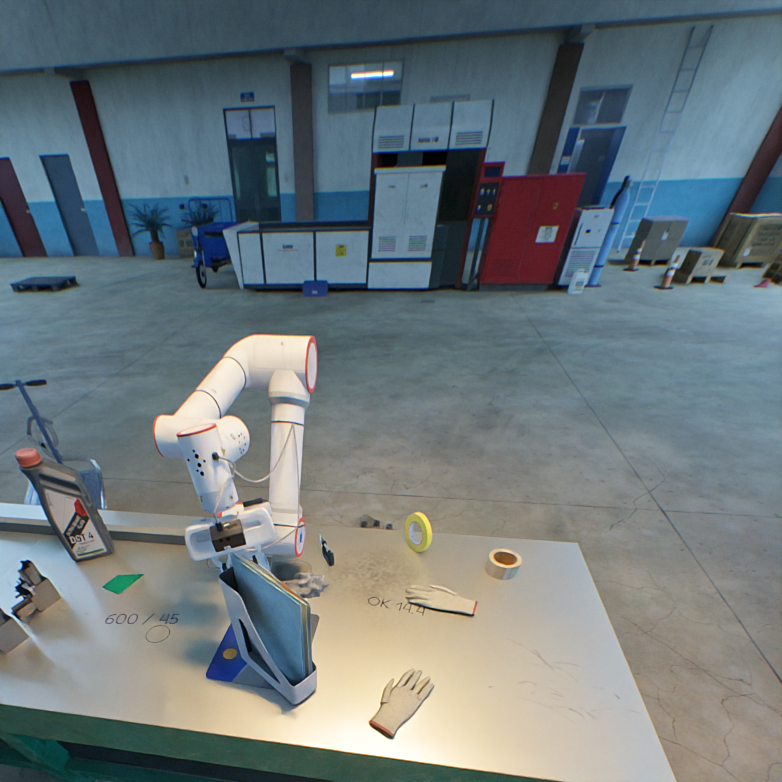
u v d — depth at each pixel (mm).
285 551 1193
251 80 10237
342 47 9543
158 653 1152
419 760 924
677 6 7903
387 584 1314
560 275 7882
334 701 1032
